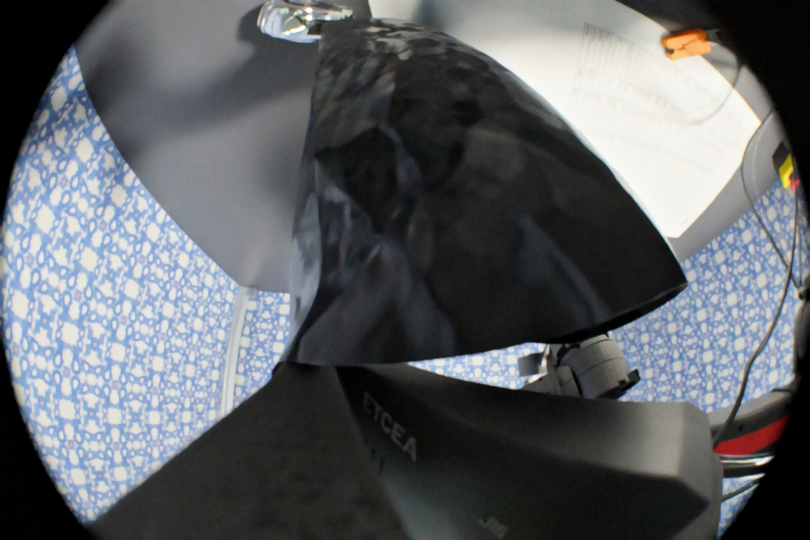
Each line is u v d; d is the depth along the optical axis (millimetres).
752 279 165
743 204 161
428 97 58
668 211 285
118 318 230
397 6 120
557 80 164
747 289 183
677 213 281
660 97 125
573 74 152
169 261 377
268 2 76
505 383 706
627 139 198
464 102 54
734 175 132
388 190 55
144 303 303
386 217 53
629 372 130
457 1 112
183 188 296
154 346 324
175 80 133
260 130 231
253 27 116
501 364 730
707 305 330
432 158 52
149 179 256
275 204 359
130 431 198
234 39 121
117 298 230
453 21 131
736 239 220
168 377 355
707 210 239
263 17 83
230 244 469
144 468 193
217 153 250
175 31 78
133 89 108
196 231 415
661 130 162
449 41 73
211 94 169
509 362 734
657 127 162
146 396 273
